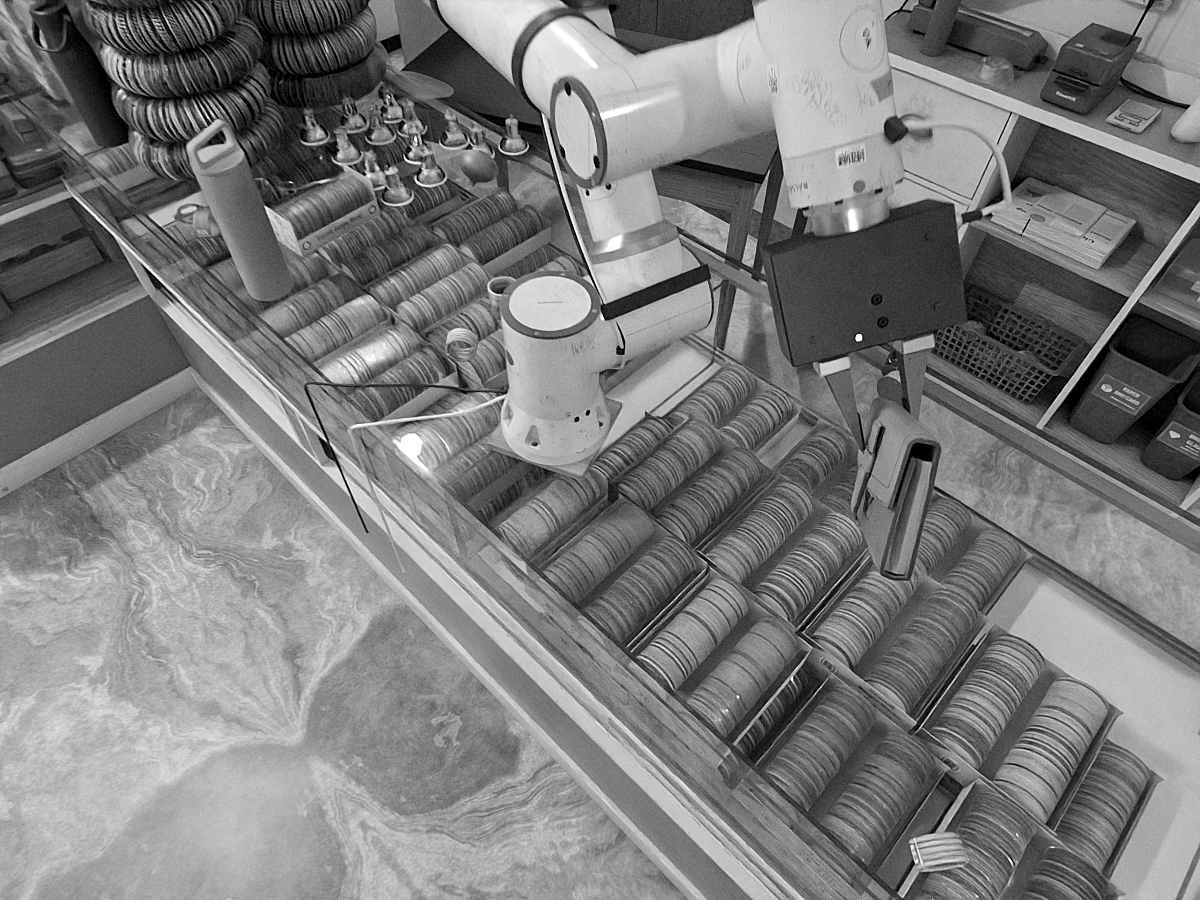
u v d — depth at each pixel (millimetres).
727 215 2983
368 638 1874
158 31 1204
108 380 2168
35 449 2127
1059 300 2195
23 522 2073
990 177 1904
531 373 884
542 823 1619
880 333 558
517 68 604
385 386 1088
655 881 1553
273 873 1556
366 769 1683
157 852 1577
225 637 1872
